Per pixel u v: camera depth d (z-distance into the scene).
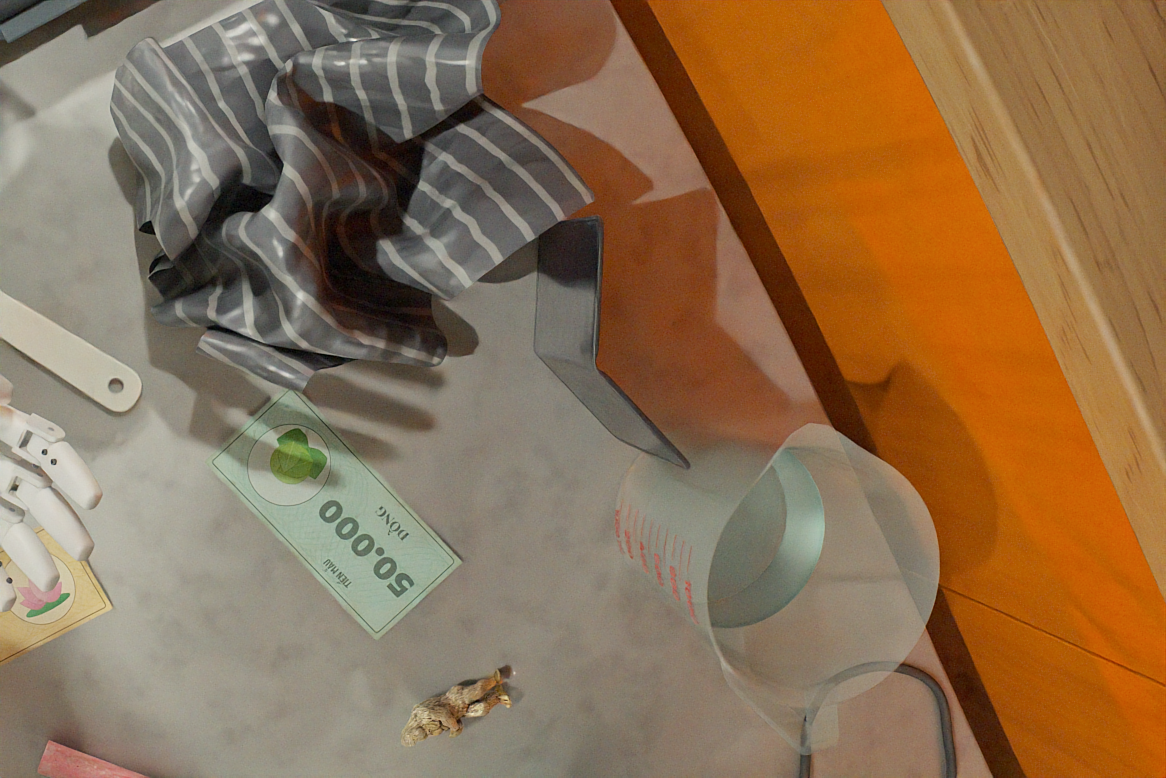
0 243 0.573
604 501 0.567
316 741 0.561
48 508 0.397
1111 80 0.186
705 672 0.563
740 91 0.568
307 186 0.491
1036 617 0.510
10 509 0.414
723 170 0.637
